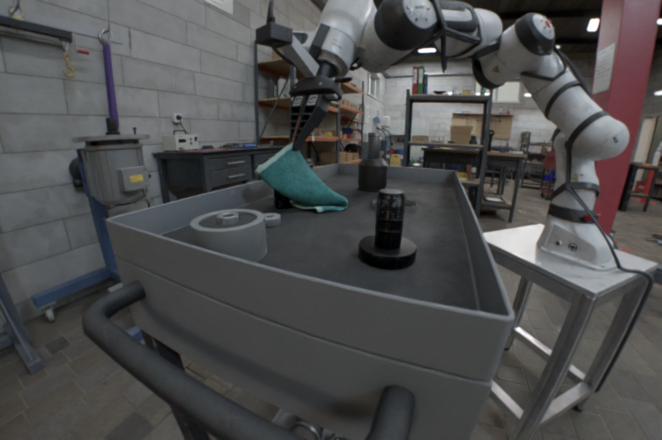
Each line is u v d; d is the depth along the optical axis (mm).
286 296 161
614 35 1291
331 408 176
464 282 214
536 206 3781
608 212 1509
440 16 382
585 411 744
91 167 996
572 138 575
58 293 1160
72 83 1200
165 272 217
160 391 138
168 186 1894
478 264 212
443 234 330
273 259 258
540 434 694
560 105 576
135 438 673
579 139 557
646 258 1893
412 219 393
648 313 1207
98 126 1368
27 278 1106
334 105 3668
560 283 546
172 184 1801
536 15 485
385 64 471
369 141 589
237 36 2294
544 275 586
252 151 1962
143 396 819
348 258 263
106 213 1332
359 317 143
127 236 233
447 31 400
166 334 254
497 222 2964
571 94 555
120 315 1245
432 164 5340
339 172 883
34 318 1133
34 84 1045
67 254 1285
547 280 577
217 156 1644
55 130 1166
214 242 223
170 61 1732
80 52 1159
